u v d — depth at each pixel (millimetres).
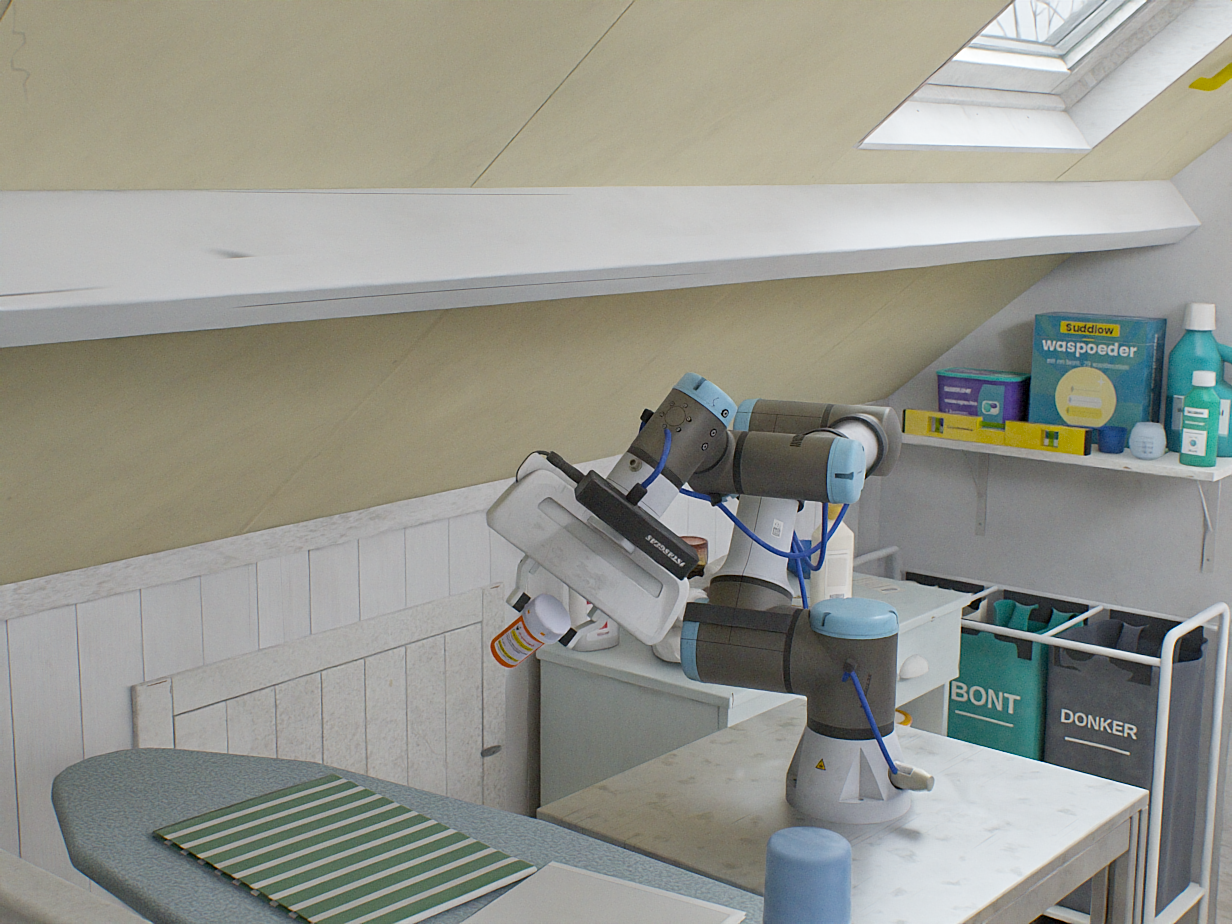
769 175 2057
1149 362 3134
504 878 1447
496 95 1524
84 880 2123
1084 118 2687
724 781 1718
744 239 1968
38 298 1231
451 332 1982
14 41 1122
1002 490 3464
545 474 1466
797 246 2045
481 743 2678
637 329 2327
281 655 2319
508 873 1456
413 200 1593
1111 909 1717
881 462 1685
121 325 1315
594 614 1491
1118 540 3315
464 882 1439
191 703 2205
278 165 1438
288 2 1238
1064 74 2604
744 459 1540
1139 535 3285
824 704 1622
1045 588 3432
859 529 3603
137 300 1295
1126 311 3239
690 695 2514
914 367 3475
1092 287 3276
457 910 1408
